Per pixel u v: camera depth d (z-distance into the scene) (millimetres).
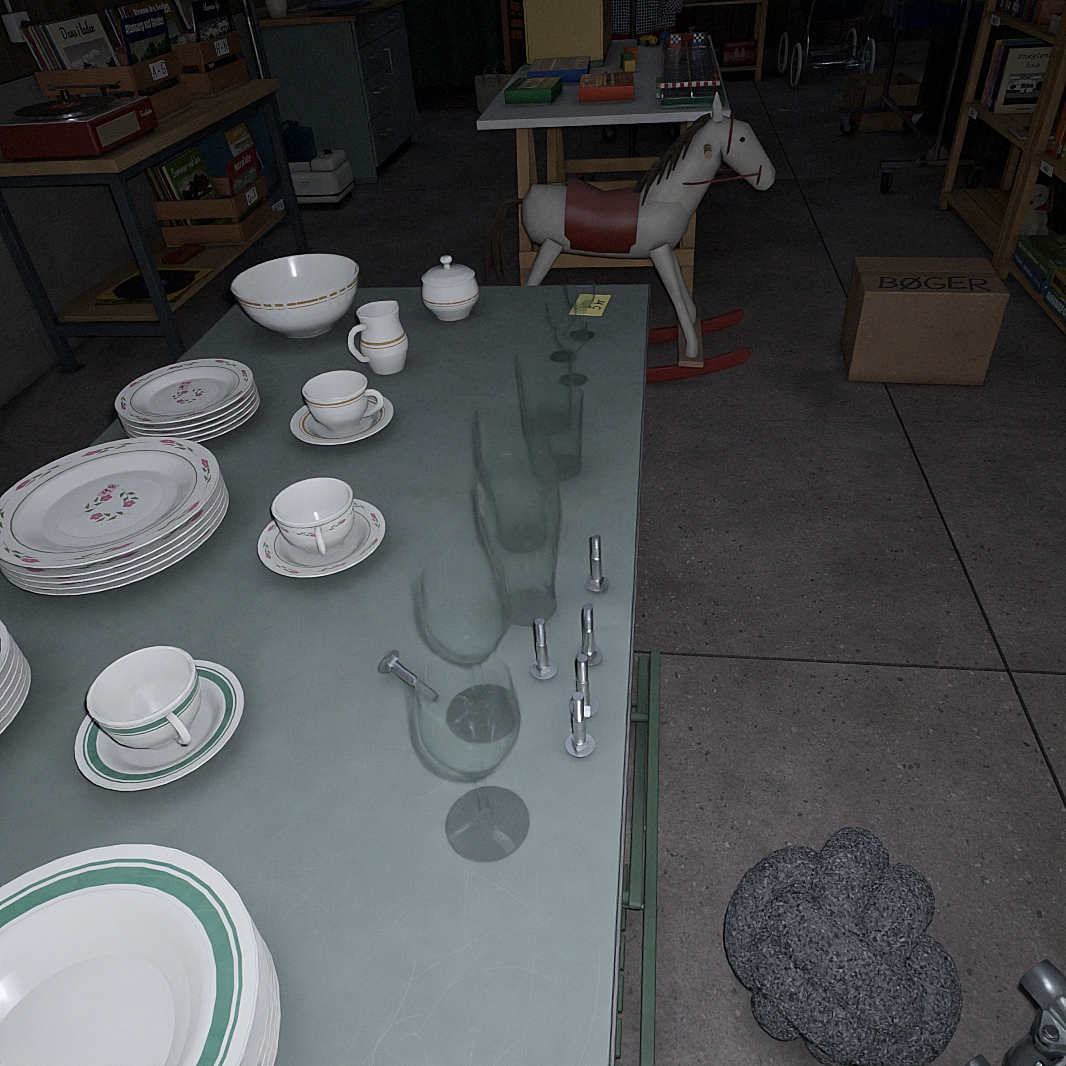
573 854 599
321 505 913
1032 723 1550
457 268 1353
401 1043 507
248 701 737
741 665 1706
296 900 585
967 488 2138
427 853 607
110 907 512
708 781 1491
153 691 718
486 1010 519
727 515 2112
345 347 1321
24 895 512
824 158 4691
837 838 1118
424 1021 516
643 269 3509
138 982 494
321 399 1108
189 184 3482
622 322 1329
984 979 1198
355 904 580
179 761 668
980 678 1639
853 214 3896
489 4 5977
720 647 1750
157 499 928
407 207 4454
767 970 1035
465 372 1224
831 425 2424
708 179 2405
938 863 1341
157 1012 480
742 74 6868
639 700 1591
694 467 2296
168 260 3347
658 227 2455
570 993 524
